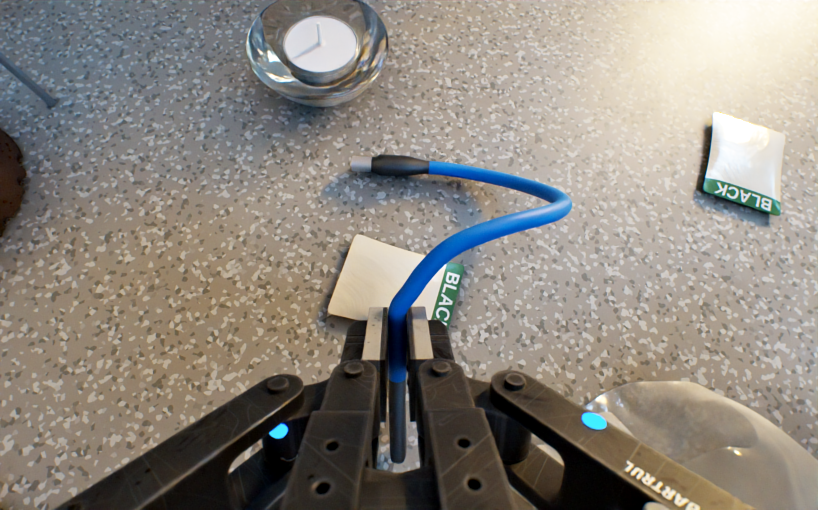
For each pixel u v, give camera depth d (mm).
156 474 74
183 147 210
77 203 197
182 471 74
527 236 202
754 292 197
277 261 192
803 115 235
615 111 230
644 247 203
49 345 175
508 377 100
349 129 219
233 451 82
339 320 184
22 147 206
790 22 260
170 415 168
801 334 191
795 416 179
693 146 225
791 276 201
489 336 185
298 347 179
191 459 77
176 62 228
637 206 210
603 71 240
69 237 191
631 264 199
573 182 214
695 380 182
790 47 253
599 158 219
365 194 206
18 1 238
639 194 213
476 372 179
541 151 219
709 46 250
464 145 218
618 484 75
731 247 205
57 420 165
